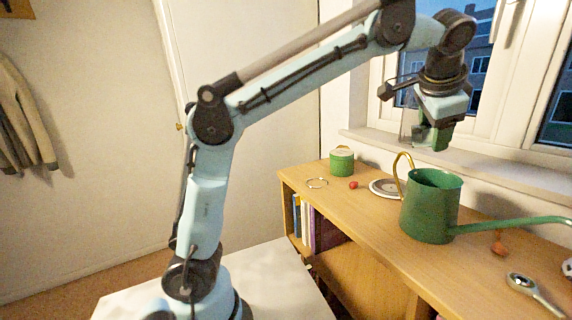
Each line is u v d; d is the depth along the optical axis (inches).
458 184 18.28
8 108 45.71
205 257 13.98
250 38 32.93
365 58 11.87
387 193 25.11
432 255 17.19
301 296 21.72
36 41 48.69
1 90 44.25
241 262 25.91
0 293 56.84
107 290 59.59
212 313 14.67
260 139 38.04
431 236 17.98
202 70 30.98
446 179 19.54
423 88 15.00
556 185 18.03
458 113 14.75
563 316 12.56
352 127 37.50
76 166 56.98
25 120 47.60
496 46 22.76
